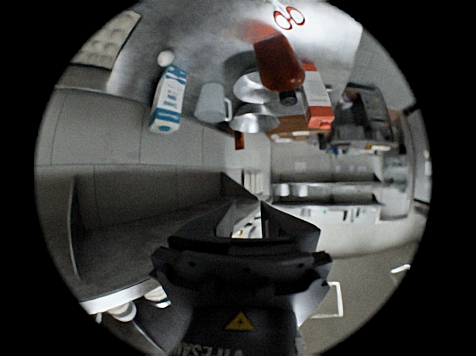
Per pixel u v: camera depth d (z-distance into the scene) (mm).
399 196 1049
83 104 108
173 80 248
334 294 637
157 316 156
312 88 219
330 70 200
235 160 852
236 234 382
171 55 174
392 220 712
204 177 580
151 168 346
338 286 723
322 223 1534
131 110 257
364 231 1087
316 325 330
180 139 450
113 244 136
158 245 180
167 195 401
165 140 389
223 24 117
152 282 99
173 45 157
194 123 511
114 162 233
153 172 353
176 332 116
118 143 240
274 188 1763
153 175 353
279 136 1411
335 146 1122
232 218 109
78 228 89
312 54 168
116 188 239
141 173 314
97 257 82
